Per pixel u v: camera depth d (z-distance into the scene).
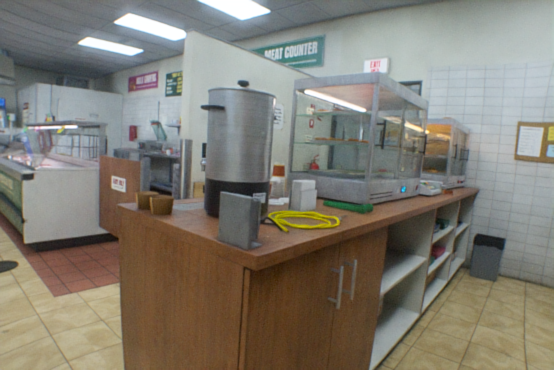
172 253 0.937
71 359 1.534
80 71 8.916
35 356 1.544
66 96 7.521
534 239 3.049
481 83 3.319
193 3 4.246
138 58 7.370
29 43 6.283
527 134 3.049
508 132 3.176
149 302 1.041
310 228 1.007
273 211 1.253
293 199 1.285
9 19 5.194
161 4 4.293
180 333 0.930
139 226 1.060
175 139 7.065
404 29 3.830
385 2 3.791
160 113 7.420
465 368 1.694
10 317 1.857
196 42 2.707
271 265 0.793
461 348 1.899
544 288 2.940
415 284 2.184
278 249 0.777
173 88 7.018
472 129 3.411
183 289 0.908
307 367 1.002
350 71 4.324
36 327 1.768
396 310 2.203
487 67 3.265
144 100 7.880
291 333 0.903
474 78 3.362
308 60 4.740
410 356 1.821
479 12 3.269
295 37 4.885
